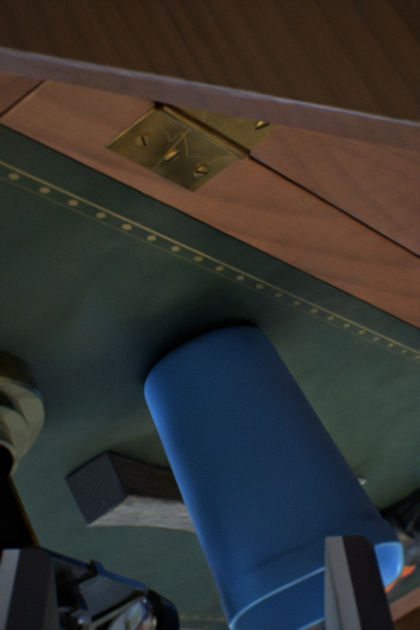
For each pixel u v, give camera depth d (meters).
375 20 0.262
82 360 0.535
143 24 0.286
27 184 0.431
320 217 0.521
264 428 0.529
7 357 0.505
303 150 0.479
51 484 0.614
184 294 0.525
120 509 0.606
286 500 0.515
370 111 0.259
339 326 0.602
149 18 0.285
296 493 0.516
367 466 0.758
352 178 0.507
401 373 0.672
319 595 0.560
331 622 0.282
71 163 0.431
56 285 0.484
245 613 0.554
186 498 0.536
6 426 0.513
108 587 0.495
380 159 0.505
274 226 0.513
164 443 0.550
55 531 0.658
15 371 0.504
